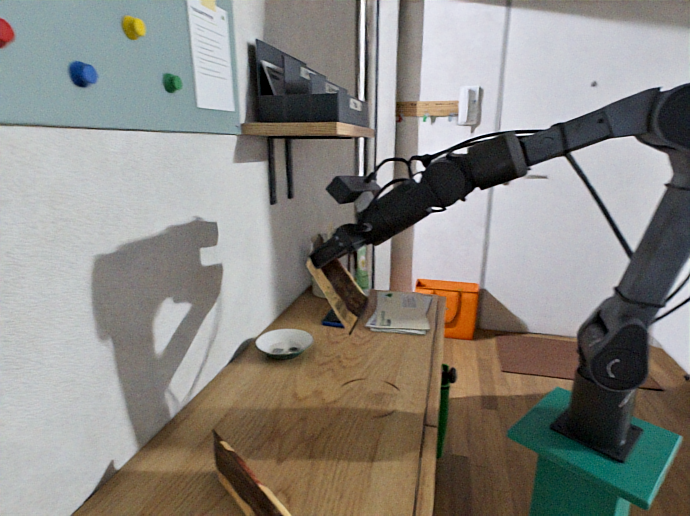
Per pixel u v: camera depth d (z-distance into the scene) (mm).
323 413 616
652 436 562
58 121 394
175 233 588
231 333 763
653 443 549
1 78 343
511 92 2368
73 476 449
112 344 489
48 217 401
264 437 566
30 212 383
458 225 2650
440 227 2681
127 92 474
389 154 2530
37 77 372
